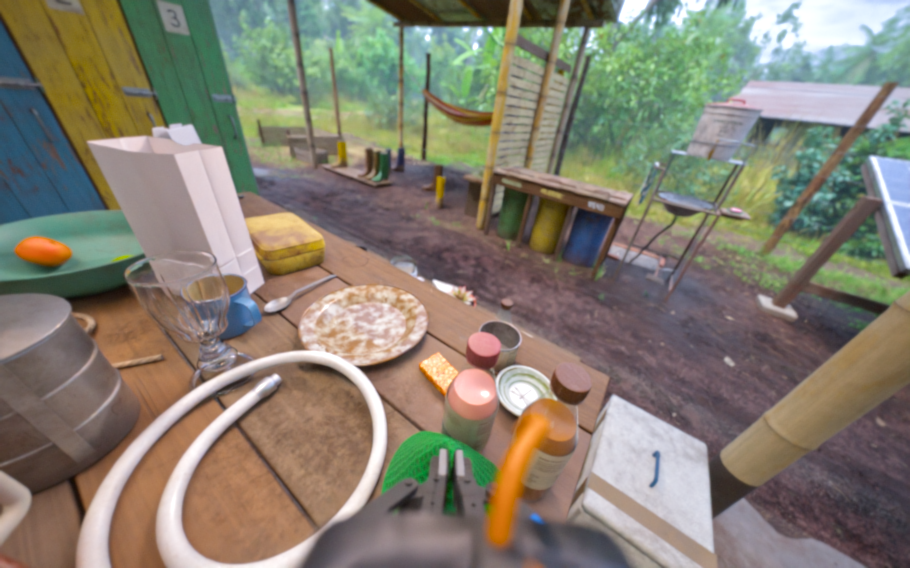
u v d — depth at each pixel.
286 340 0.503
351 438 0.376
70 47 1.189
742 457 0.862
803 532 1.004
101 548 0.257
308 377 0.446
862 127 2.752
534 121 3.168
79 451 0.298
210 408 0.388
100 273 0.488
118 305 0.525
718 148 1.873
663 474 0.807
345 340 0.514
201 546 0.276
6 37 1.076
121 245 0.655
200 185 0.458
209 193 0.476
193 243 0.483
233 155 1.768
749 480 0.861
